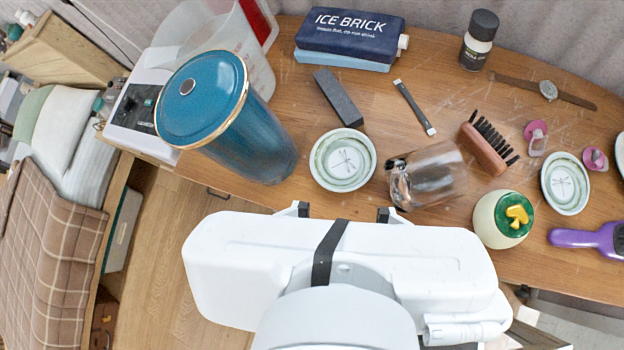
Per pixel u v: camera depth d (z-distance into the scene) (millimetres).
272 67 486
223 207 1328
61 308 879
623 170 275
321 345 78
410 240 169
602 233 264
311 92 451
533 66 364
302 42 414
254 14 430
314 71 461
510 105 362
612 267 258
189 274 140
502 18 348
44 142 907
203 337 1191
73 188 942
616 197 278
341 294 99
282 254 158
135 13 618
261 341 91
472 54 351
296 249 162
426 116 393
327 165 404
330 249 136
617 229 254
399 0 398
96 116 999
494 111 367
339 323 86
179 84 244
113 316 1317
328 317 89
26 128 1091
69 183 937
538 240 309
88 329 1084
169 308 1274
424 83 407
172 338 1229
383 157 395
